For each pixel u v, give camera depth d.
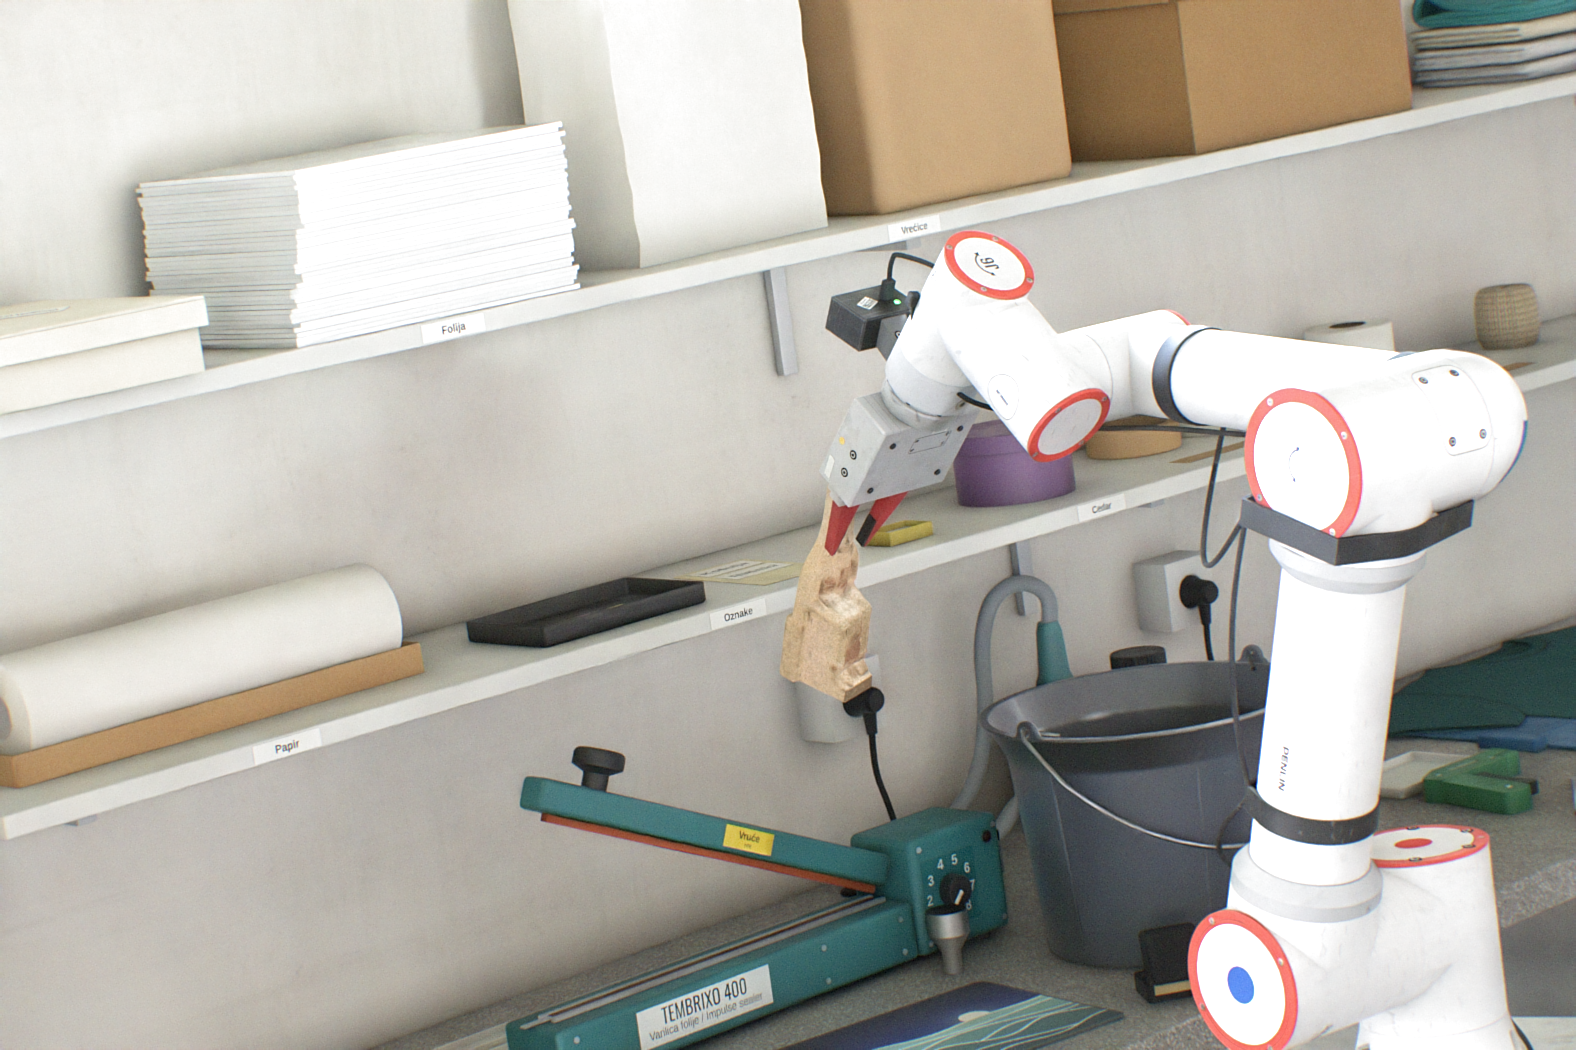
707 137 3.782
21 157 3.503
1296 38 4.249
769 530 4.095
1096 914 3.667
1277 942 2.978
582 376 3.927
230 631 3.457
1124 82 4.204
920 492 4.235
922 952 3.780
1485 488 2.912
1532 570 4.932
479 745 3.853
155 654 3.405
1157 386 3.197
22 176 3.504
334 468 3.732
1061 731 3.850
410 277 3.482
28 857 3.523
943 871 3.790
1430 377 2.879
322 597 3.528
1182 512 4.507
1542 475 4.941
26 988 3.525
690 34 3.767
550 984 3.894
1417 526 2.866
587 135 3.744
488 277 3.536
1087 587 4.408
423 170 3.490
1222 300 4.544
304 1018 3.724
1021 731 3.635
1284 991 2.979
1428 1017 3.087
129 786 3.287
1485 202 4.855
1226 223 4.545
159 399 3.298
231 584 3.659
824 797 4.154
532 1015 3.558
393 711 3.463
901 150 3.957
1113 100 4.221
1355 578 2.864
